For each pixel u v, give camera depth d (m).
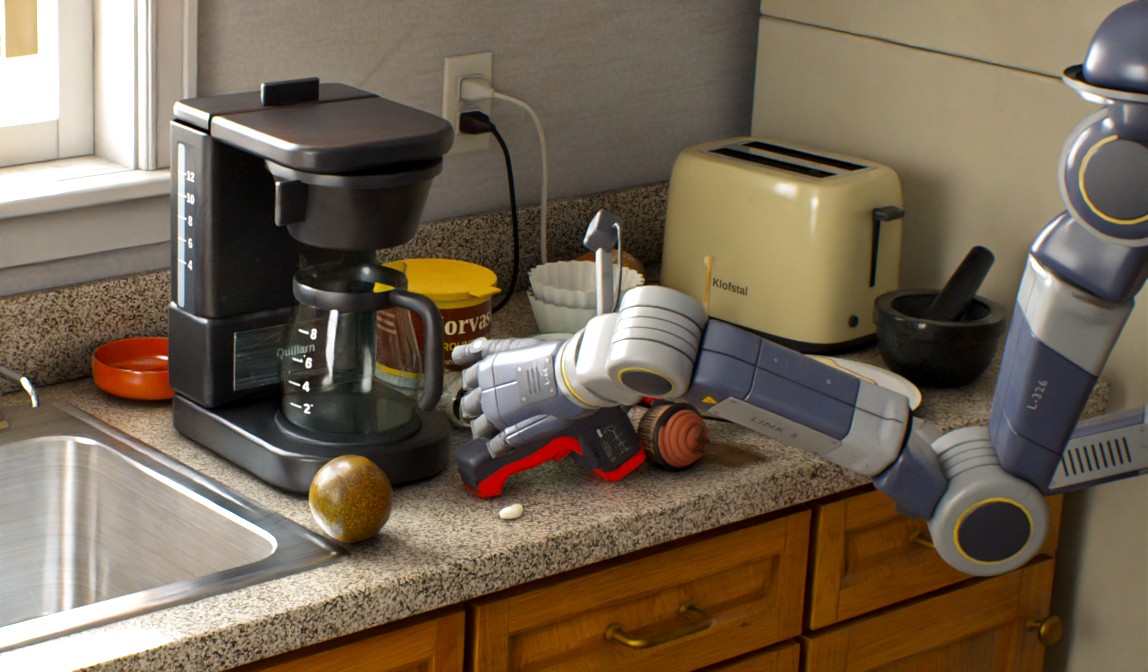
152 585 2.378
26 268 2.568
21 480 2.436
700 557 2.397
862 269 2.747
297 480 2.297
